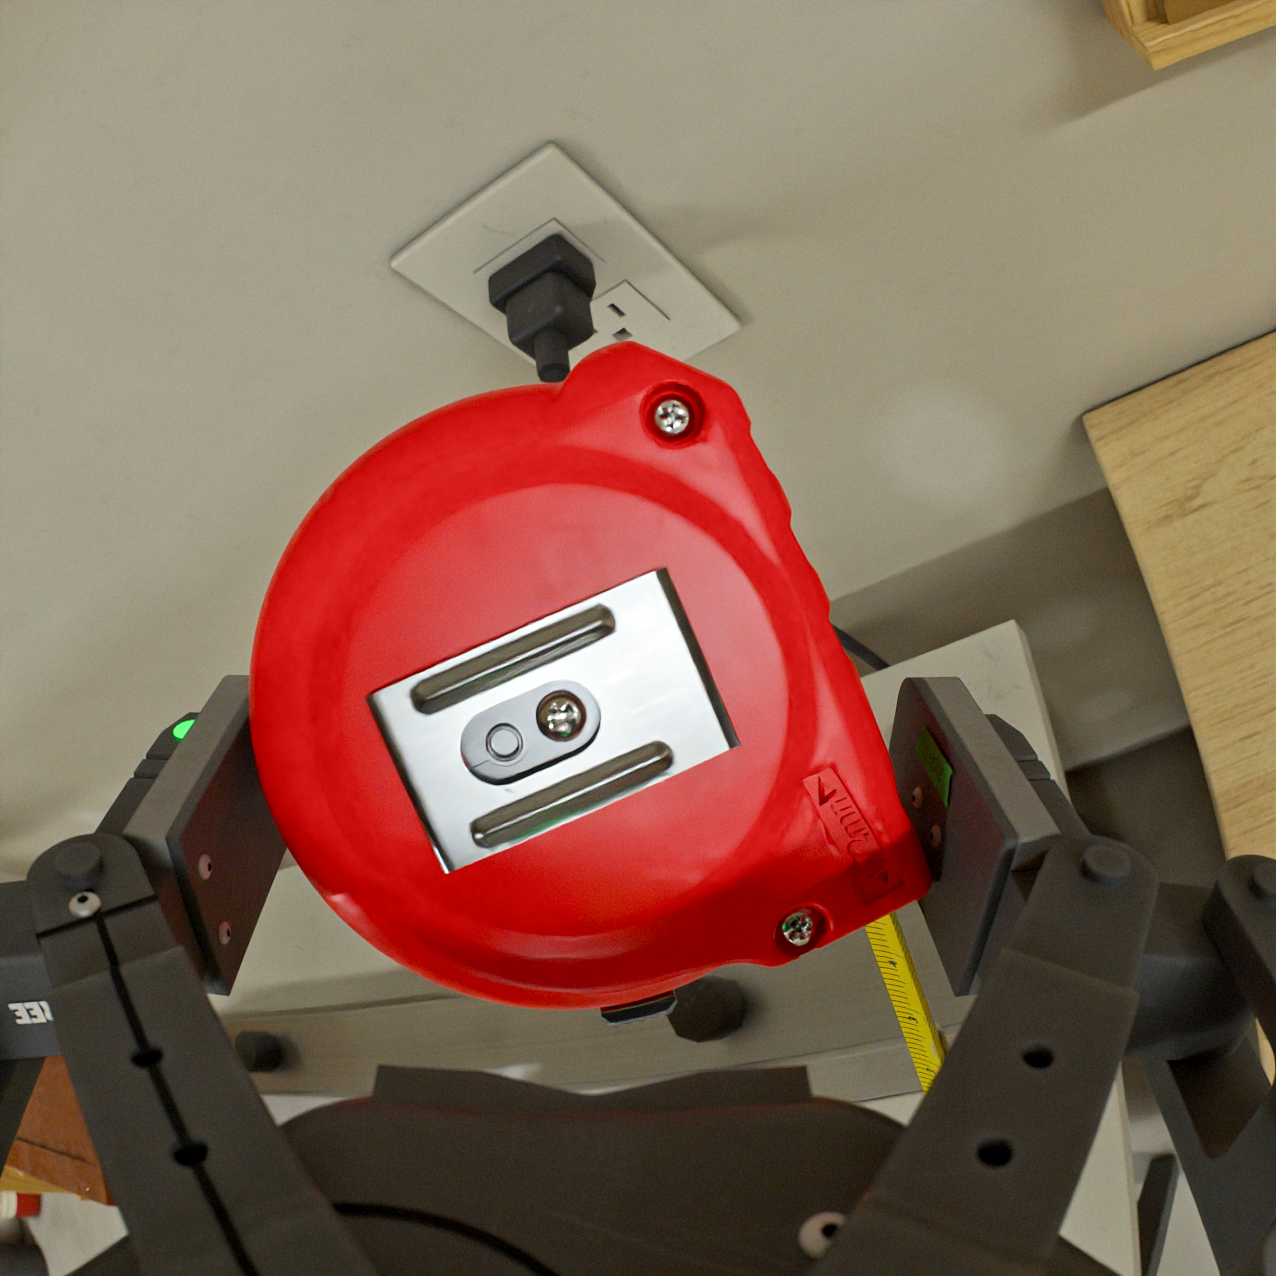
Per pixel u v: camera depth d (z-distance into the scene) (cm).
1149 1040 7.6
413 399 36.3
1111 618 67.6
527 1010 52.4
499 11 21.6
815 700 9.9
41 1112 110.0
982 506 49.4
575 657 9.3
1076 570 58.6
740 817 9.8
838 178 28.4
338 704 9.6
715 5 22.0
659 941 9.9
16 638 48.5
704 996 43.6
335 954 65.3
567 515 9.7
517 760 9.7
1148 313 35.2
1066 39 22.7
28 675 53.0
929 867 10.6
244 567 45.7
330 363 33.6
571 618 9.3
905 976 11.9
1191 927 7.6
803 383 38.4
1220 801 33.1
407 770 9.2
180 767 9.5
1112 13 20.6
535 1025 51.8
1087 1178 32.7
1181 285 33.5
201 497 39.8
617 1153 5.5
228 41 20.7
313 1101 50.7
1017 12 22.0
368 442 38.3
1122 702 90.4
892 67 24.2
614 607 9.3
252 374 33.4
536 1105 6.0
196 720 10.4
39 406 32.2
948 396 40.0
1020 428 42.8
